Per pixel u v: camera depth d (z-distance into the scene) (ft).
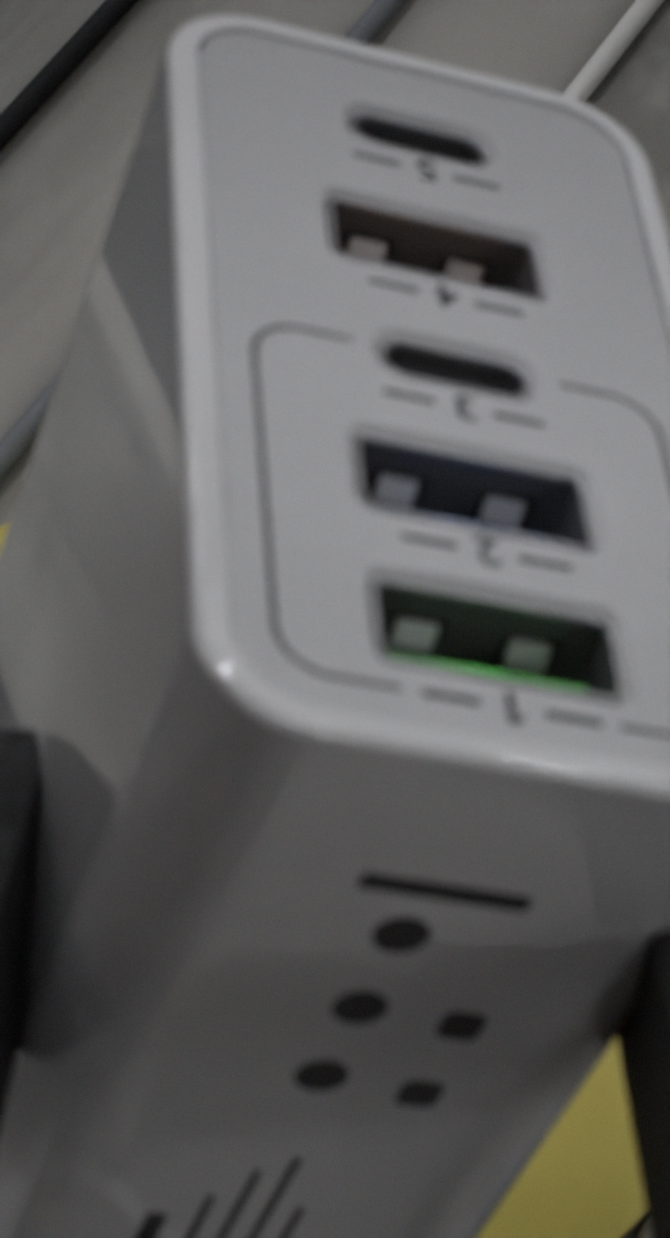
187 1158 0.460
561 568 0.426
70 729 0.469
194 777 0.394
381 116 0.508
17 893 0.455
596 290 0.488
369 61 0.520
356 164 0.491
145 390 0.457
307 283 0.459
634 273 0.497
